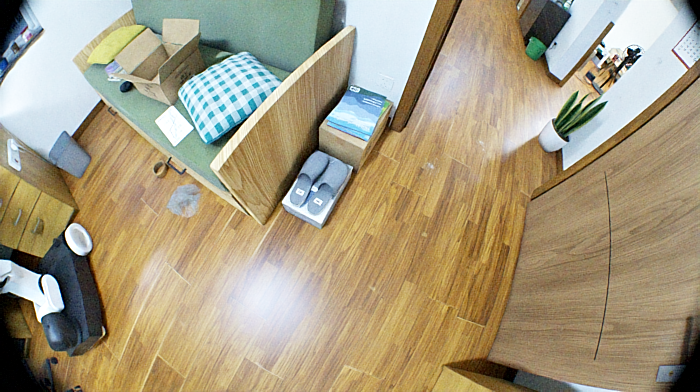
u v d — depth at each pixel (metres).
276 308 0.933
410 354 0.902
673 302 0.201
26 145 0.600
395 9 0.774
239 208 1.008
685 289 0.176
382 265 1.068
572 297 0.624
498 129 1.517
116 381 0.563
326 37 0.879
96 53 0.813
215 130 0.695
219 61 0.934
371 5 0.799
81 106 1.022
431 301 1.017
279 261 1.022
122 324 0.727
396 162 1.296
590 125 1.160
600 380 0.300
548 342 0.611
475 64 1.823
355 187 1.210
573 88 2.119
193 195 1.087
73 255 0.676
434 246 1.130
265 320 0.903
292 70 0.974
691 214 0.224
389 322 0.962
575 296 0.612
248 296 0.936
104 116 1.209
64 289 0.570
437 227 1.171
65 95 0.838
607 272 0.509
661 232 0.330
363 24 0.894
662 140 0.384
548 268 0.853
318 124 1.132
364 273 1.045
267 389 0.761
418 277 1.060
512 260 1.134
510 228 1.213
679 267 0.223
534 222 1.130
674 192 0.308
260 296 0.945
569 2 1.503
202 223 1.037
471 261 1.114
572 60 1.702
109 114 1.222
